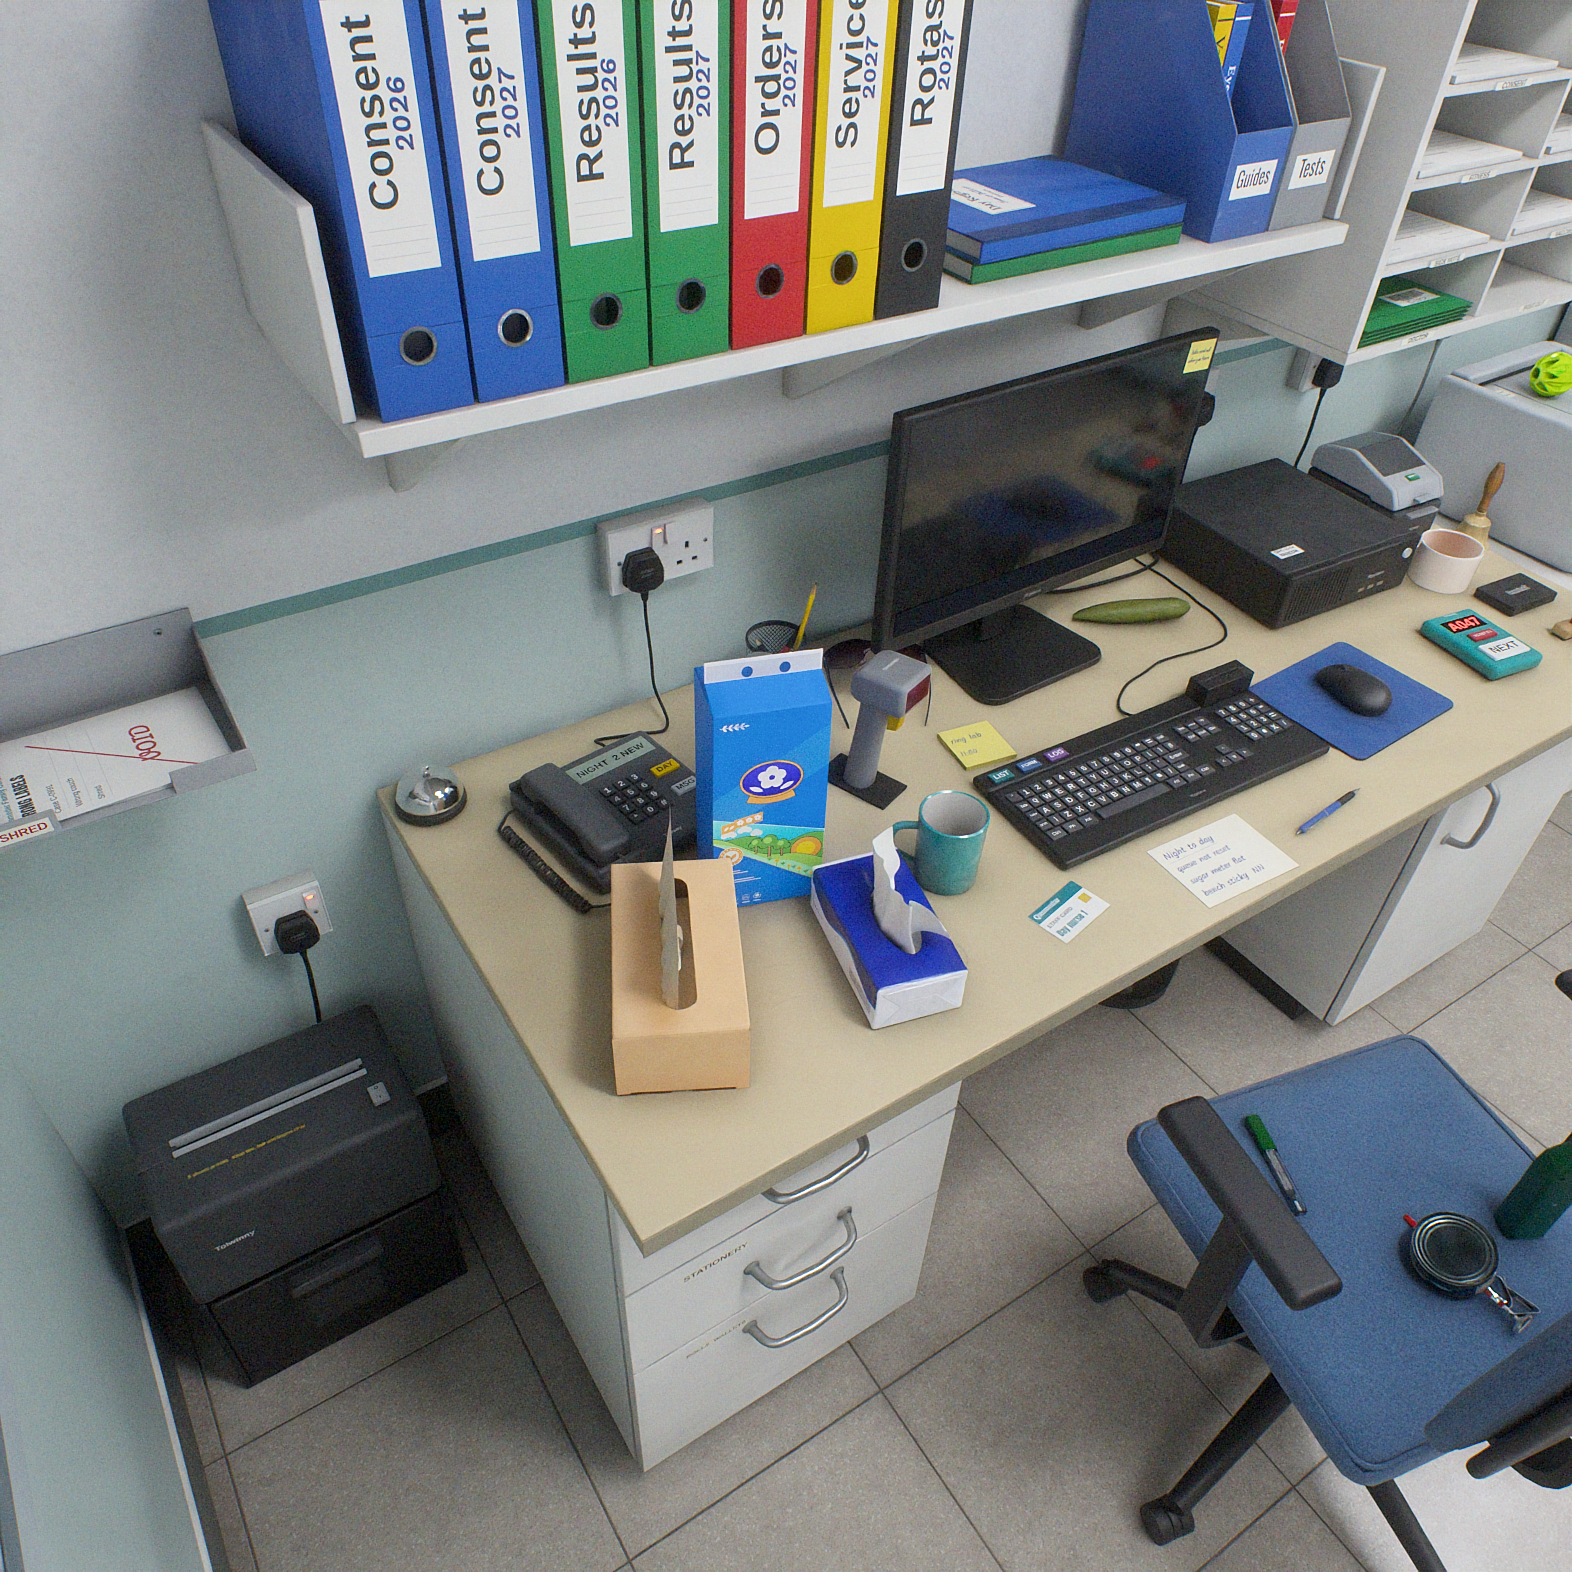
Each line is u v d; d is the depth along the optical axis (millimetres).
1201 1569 1540
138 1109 1510
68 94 962
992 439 1450
